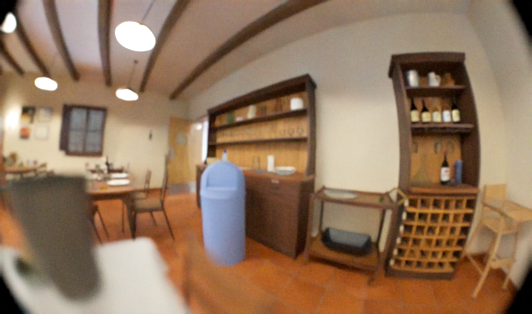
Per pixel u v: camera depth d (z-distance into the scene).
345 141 1.459
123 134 2.773
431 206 0.673
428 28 0.701
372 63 1.229
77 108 1.753
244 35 1.623
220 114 2.917
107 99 2.341
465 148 0.572
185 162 3.499
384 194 1.101
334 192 1.342
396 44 1.016
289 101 1.899
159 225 1.720
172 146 3.219
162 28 1.268
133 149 3.002
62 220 0.100
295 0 1.091
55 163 1.287
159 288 0.236
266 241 1.483
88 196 0.198
